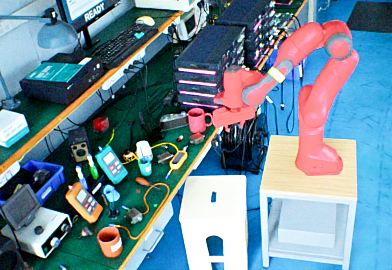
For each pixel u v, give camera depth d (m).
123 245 1.842
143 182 2.098
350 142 2.402
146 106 2.645
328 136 3.386
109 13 2.713
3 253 1.641
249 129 2.754
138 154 2.218
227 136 3.070
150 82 2.860
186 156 2.231
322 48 4.470
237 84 2.048
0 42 2.049
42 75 2.041
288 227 2.416
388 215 2.736
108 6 2.418
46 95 2.005
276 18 3.287
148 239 2.003
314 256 2.397
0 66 2.071
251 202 2.939
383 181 2.963
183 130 2.421
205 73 2.382
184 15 3.228
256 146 3.089
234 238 2.334
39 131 1.855
